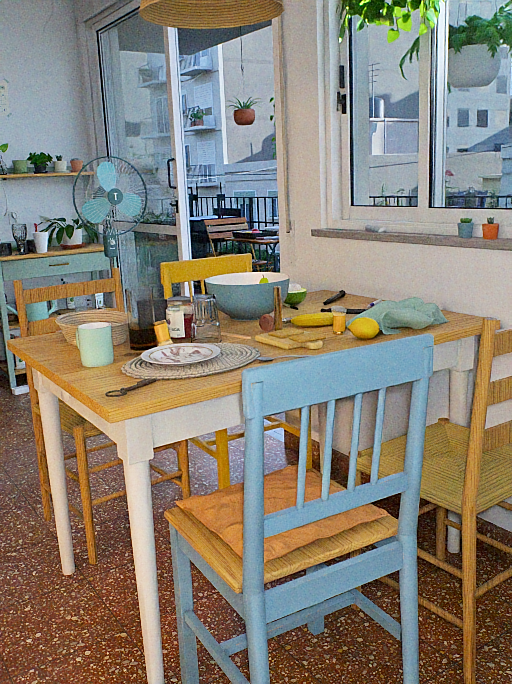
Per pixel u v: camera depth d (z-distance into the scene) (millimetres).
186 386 1440
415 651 1419
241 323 2048
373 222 2383
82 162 4363
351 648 1711
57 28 4261
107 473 2819
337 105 2483
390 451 1787
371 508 1435
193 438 2587
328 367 1145
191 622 1510
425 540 2199
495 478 1614
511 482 1588
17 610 1924
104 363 1630
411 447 1310
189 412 1481
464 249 2035
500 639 1718
